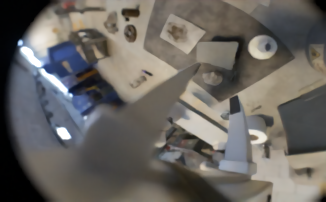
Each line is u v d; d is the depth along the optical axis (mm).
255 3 76
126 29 298
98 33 1607
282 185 349
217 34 197
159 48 339
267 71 194
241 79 267
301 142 94
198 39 231
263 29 119
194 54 291
